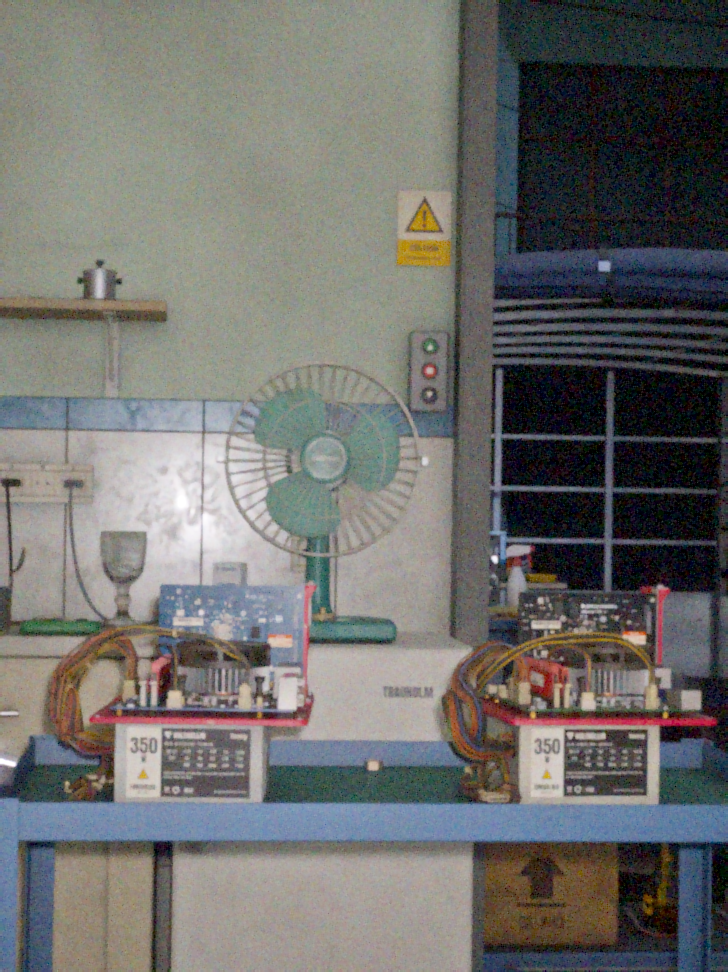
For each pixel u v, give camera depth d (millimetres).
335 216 3724
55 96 3682
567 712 1978
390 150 3735
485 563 3652
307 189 3720
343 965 3174
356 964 3176
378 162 3732
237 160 3709
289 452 3419
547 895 4104
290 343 3713
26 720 3196
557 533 10140
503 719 1932
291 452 3417
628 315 7649
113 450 3682
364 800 1983
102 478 3680
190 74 3704
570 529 10154
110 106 3690
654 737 1970
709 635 10138
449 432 3737
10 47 3676
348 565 3717
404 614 3725
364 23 3734
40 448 3671
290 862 3169
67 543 3673
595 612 2087
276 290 3712
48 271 3676
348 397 3418
